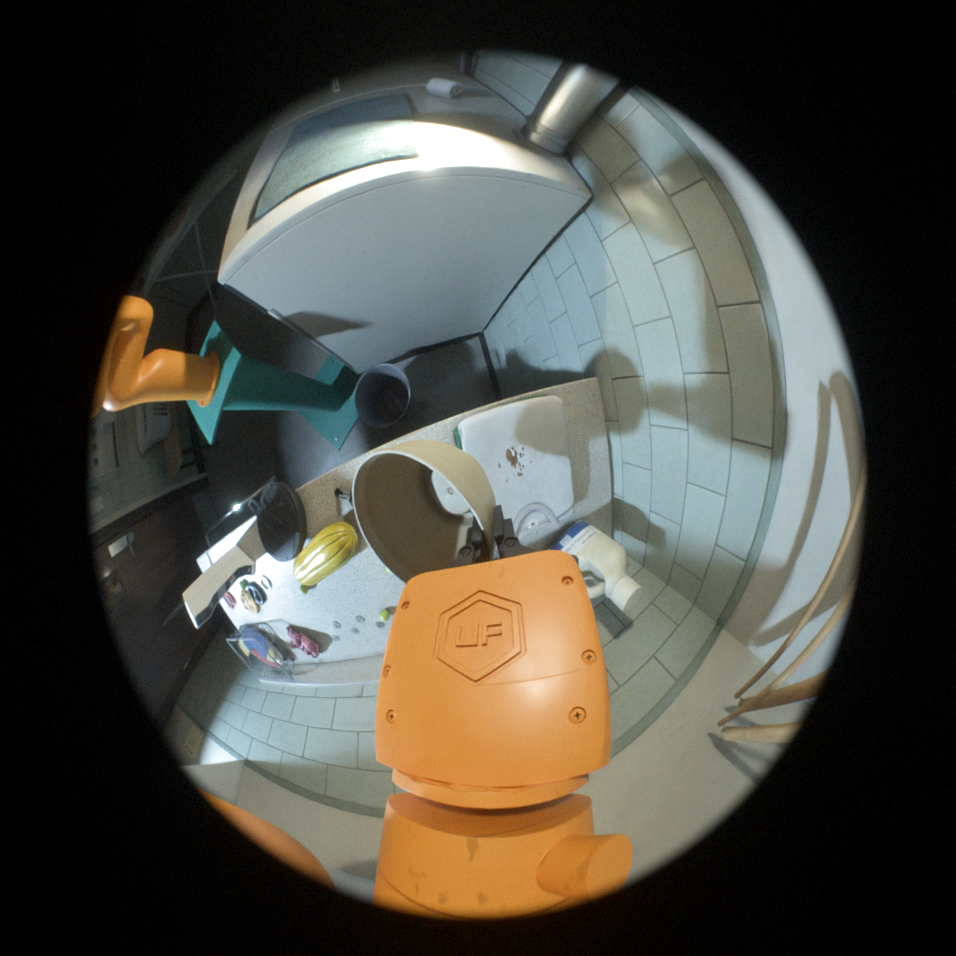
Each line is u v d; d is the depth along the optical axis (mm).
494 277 507
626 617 382
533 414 388
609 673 289
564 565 93
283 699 286
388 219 185
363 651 470
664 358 263
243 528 312
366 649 471
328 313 368
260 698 248
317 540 317
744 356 97
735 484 176
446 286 497
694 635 229
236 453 880
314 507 361
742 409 133
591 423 468
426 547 275
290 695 310
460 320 798
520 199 193
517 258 415
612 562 364
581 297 389
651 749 103
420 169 101
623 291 272
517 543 136
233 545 306
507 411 379
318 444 1084
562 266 381
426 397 1193
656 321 240
